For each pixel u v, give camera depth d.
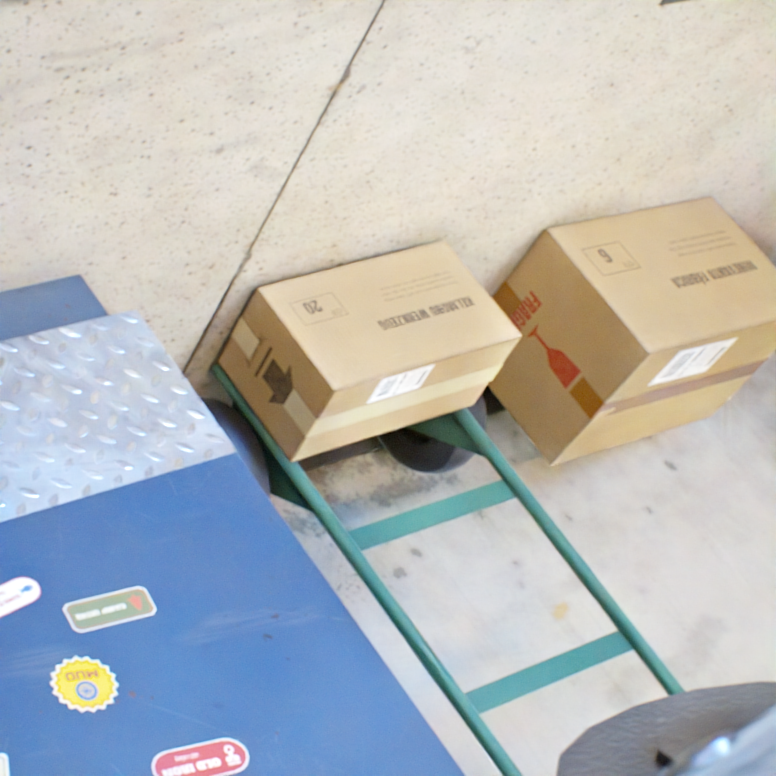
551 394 3.556
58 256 2.724
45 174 2.542
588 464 3.824
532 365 3.574
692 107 3.376
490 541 3.620
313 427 3.081
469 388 3.288
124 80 2.458
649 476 3.859
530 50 2.922
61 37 2.322
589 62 3.048
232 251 2.966
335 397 3.030
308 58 2.632
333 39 2.625
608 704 3.480
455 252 3.372
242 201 2.857
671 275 3.532
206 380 3.290
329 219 3.040
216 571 2.519
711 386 3.701
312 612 2.530
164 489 2.571
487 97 2.974
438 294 3.210
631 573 3.688
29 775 2.255
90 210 2.668
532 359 3.571
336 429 3.139
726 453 3.972
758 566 3.809
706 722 0.094
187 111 2.589
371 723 2.456
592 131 3.254
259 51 2.558
